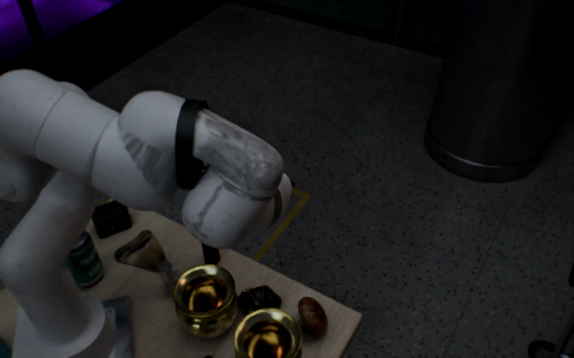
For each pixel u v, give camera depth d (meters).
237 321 0.945
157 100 0.505
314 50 3.529
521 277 2.164
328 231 2.357
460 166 2.570
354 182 2.589
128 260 1.040
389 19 3.828
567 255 2.244
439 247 2.283
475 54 2.219
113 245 1.079
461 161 2.549
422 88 3.178
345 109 3.037
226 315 0.873
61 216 0.748
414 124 2.922
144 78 3.303
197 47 3.578
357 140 2.828
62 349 0.816
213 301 0.963
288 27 3.768
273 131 2.897
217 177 0.521
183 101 0.521
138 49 3.447
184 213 0.540
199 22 3.840
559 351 1.763
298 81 3.259
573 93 3.109
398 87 3.191
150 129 0.494
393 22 3.793
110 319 0.935
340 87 3.203
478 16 2.133
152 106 0.500
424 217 2.412
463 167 2.563
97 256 0.986
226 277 0.895
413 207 2.459
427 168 2.656
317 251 2.274
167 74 3.335
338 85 3.219
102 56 3.207
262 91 3.185
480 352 1.926
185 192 2.553
